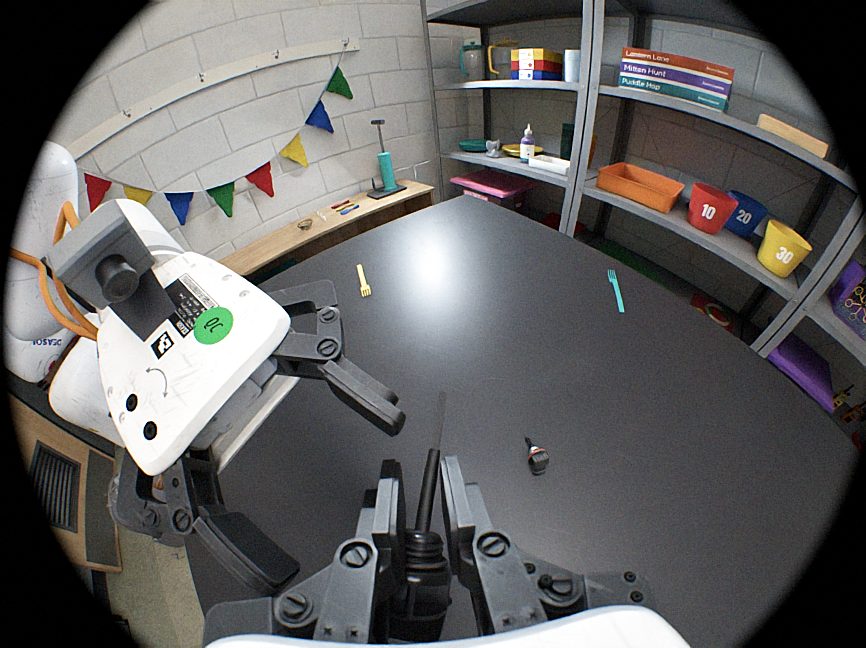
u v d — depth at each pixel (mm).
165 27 360
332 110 1073
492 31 1012
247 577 57
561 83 679
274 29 652
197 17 417
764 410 329
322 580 51
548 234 807
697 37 416
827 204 347
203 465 86
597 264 684
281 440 417
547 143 1275
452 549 68
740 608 134
